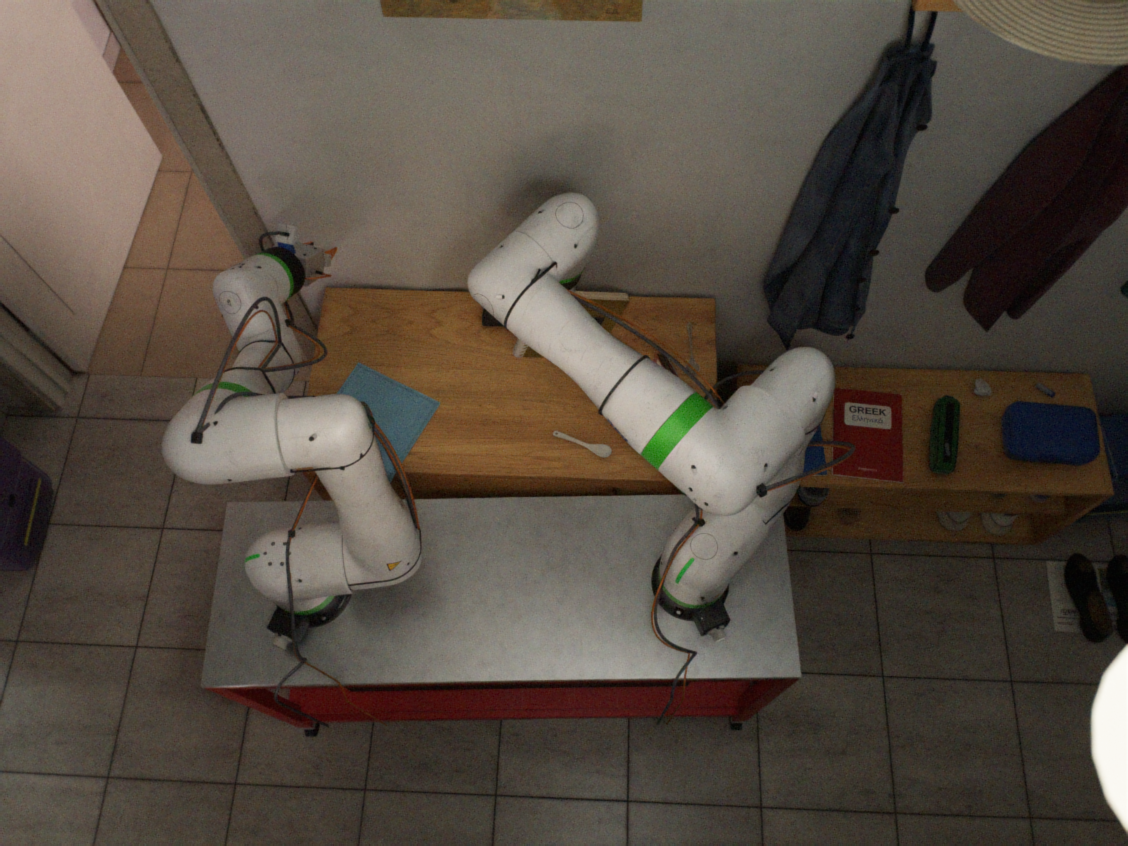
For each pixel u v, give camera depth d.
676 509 1.967
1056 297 2.152
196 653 2.636
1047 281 1.868
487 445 2.032
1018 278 1.816
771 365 1.407
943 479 2.328
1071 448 2.276
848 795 2.464
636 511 1.967
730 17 1.471
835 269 1.811
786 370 1.377
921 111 1.512
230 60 1.594
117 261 3.115
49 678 2.613
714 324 2.146
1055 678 2.577
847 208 1.659
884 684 2.577
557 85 1.614
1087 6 1.076
